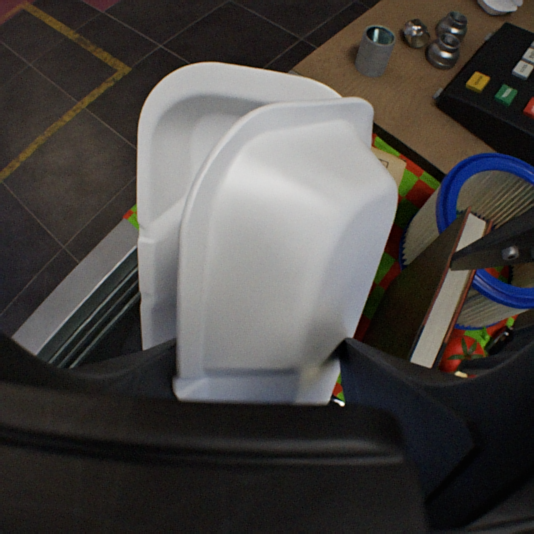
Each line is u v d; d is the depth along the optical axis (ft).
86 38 6.095
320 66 2.098
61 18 6.259
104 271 1.663
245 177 0.281
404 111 2.038
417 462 0.238
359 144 0.364
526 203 1.559
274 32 6.317
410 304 1.148
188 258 0.289
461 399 0.194
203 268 0.309
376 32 1.962
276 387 0.396
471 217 1.047
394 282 1.599
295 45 6.242
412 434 0.249
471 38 2.299
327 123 0.357
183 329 0.323
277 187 0.286
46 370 0.165
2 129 5.428
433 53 2.114
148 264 0.603
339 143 0.344
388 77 2.110
